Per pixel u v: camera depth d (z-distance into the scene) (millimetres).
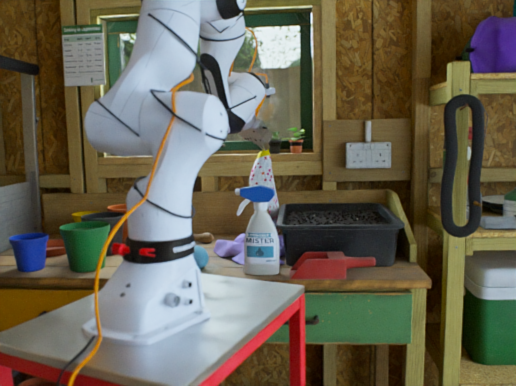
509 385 1304
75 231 1265
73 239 1275
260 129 1477
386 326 1208
